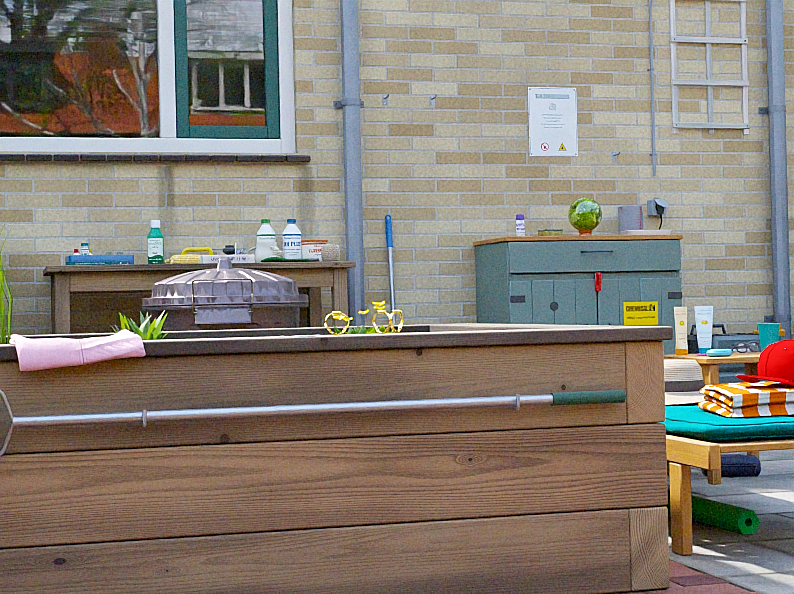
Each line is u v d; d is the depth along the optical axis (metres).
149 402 2.768
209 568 2.793
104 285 5.516
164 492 2.773
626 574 3.025
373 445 2.884
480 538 2.941
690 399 3.933
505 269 6.110
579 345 3.004
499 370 2.957
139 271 5.552
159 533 2.769
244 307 4.360
